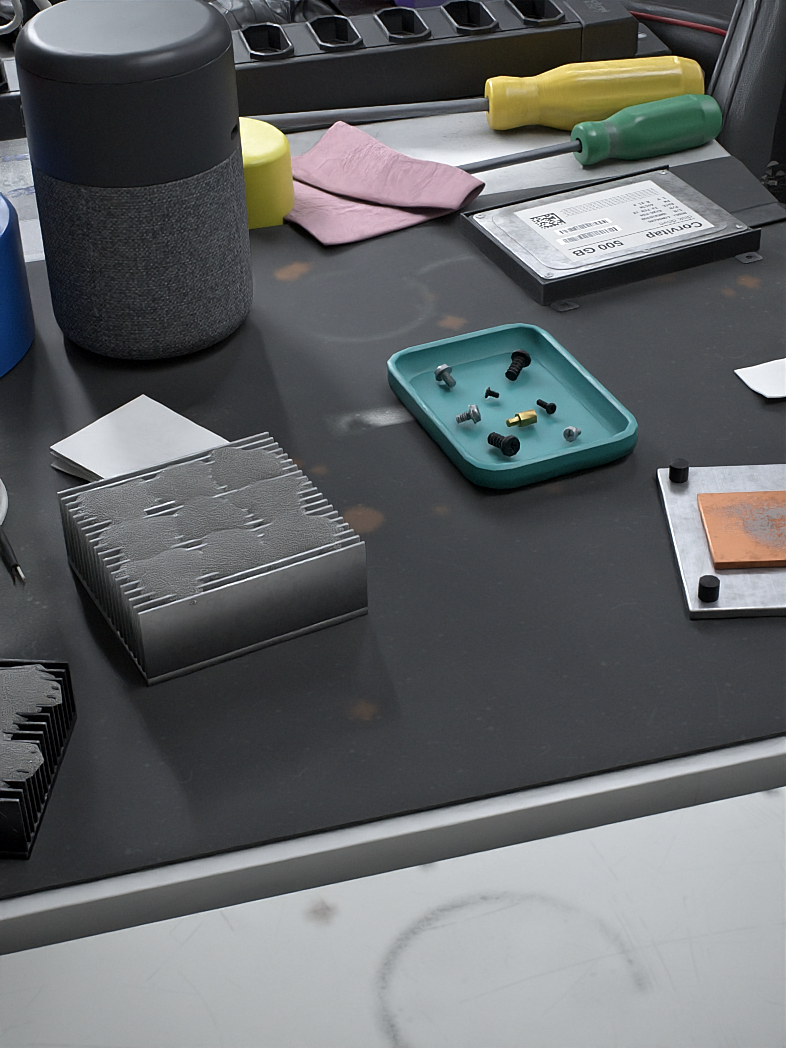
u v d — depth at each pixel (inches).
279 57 36.48
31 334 29.98
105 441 27.20
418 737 22.22
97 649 23.75
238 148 28.59
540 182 34.66
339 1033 18.85
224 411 28.28
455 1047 18.66
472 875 20.55
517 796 21.53
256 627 23.42
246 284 29.69
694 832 20.98
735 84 53.31
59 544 25.62
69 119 27.06
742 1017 18.86
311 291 31.26
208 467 25.02
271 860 20.84
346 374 29.05
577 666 23.18
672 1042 18.63
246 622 23.30
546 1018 18.92
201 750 22.15
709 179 34.22
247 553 23.35
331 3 39.65
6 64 36.71
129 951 19.82
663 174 33.59
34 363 29.62
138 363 29.52
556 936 19.80
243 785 21.64
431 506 26.08
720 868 20.52
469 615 24.07
